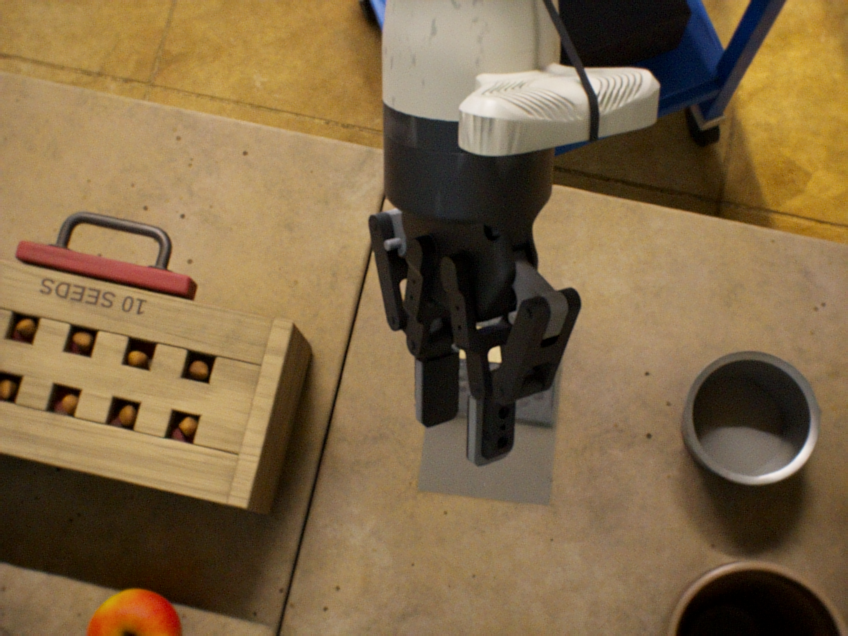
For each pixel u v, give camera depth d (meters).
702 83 1.547
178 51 1.808
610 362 0.834
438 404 0.583
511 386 0.506
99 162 0.875
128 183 0.871
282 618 0.813
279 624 0.808
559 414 0.828
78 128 0.881
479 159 0.474
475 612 0.802
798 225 1.725
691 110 1.693
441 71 0.461
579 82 0.448
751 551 0.805
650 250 0.850
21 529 0.822
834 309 0.837
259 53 1.803
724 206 1.735
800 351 0.832
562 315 0.487
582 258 0.850
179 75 1.800
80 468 0.743
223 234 0.861
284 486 0.823
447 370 0.578
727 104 1.630
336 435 0.829
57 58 1.811
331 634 0.802
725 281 0.843
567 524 0.812
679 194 1.741
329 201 0.864
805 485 0.813
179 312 0.762
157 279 0.766
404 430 0.828
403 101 0.477
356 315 0.857
